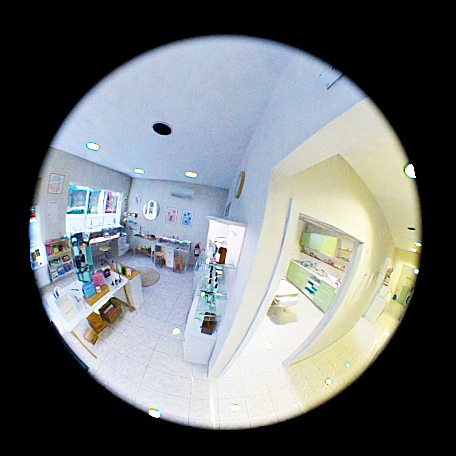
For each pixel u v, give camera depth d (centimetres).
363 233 52.0
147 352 74.0
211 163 192.4
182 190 339.3
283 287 224.5
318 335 65.9
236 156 152.8
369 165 28.3
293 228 43.7
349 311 69.6
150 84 25.0
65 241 89.5
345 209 46.7
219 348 60.1
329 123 9.9
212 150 145.2
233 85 37.4
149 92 33.3
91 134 46.5
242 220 81.9
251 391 44.6
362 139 6.9
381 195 38.4
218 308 101.7
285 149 29.5
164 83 28.9
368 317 93.4
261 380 60.9
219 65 19.4
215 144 128.2
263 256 45.4
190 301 218.5
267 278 47.1
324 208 45.1
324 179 43.2
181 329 139.3
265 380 59.9
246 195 83.0
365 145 19.3
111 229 269.0
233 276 69.4
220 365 58.9
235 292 60.8
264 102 49.0
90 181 146.6
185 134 107.5
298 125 20.4
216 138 114.1
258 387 49.9
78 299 40.8
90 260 82.6
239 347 52.9
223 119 79.0
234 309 54.1
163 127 88.5
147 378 35.9
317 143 17.5
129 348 64.5
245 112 65.3
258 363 91.6
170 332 125.7
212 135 108.4
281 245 45.5
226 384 56.8
